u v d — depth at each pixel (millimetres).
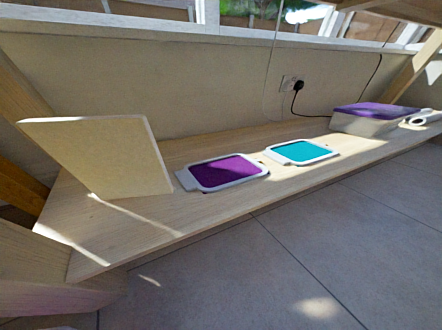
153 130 631
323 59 747
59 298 212
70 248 237
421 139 588
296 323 300
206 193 340
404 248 423
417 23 698
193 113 654
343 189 631
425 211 531
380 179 686
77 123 198
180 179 366
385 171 738
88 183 283
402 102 1146
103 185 292
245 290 346
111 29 378
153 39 424
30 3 2779
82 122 198
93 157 241
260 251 419
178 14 3677
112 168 263
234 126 801
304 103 909
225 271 379
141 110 559
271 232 468
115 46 420
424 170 743
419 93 1066
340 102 1059
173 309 319
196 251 421
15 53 359
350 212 530
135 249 236
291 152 499
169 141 590
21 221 509
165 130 653
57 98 443
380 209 540
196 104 632
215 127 754
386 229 473
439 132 650
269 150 497
